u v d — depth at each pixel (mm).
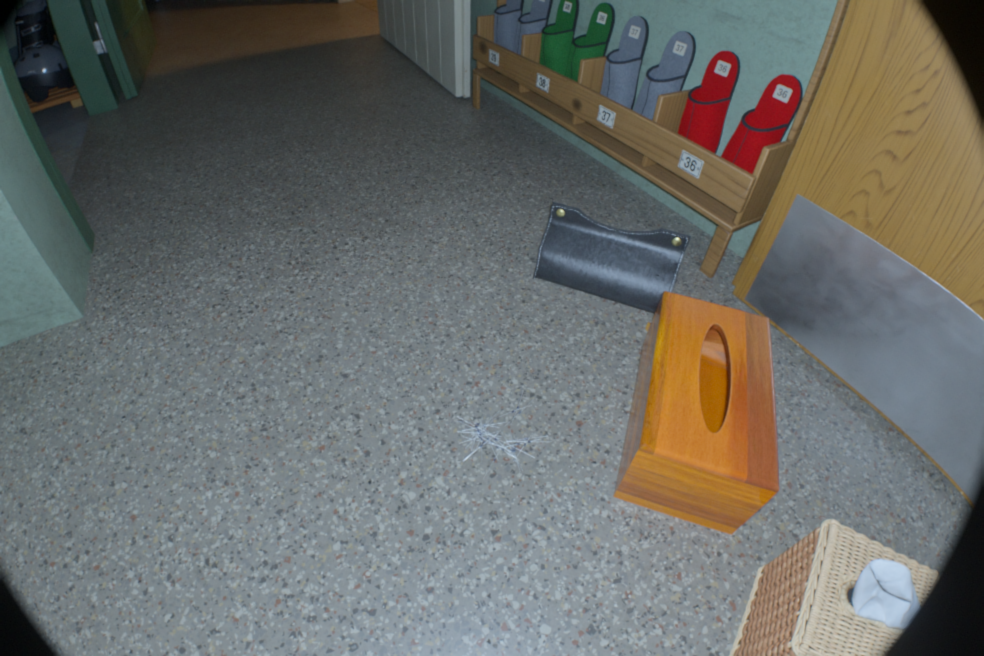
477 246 963
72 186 1171
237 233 996
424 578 516
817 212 650
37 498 558
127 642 446
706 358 719
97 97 1525
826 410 672
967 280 487
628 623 479
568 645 465
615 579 514
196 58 1998
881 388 635
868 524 541
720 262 929
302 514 567
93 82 1489
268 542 540
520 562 529
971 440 517
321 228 1008
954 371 528
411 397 695
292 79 1719
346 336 782
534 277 877
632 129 940
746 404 532
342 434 650
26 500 553
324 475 605
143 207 1080
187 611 478
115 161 1267
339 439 644
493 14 1421
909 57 466
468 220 1031
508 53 1227
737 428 509
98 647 436
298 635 469
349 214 1047
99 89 1513
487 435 645
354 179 1160
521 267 914
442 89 1616
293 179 1162
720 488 492
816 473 599
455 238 983
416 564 527
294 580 510
